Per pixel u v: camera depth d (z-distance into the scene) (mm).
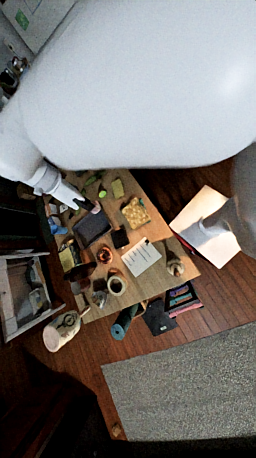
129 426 1101
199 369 969
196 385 957
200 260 1109
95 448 1002
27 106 75
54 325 461
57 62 53
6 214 1761
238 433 803
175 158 62
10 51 1519
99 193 713
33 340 1814
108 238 705
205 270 1080
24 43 1519
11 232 1681
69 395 1358
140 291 589
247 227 219
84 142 72
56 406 1227
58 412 1202
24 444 955
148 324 1178
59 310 1686
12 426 1168
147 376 1117
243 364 865
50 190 299
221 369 912
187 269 523
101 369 1310
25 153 168
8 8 1253
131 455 1053
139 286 594
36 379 1678
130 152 67
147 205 641
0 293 1156
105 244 707
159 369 1088
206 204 571
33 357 1764
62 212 893
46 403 1262
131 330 1255
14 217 1846
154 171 1425
